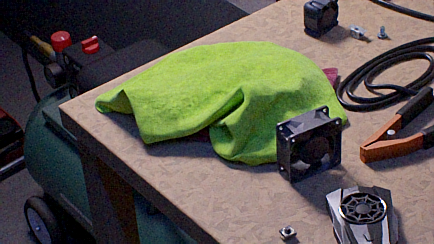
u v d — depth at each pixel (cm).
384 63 117.6
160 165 107.0
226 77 112.7
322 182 103.4
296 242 97.1
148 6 212.5
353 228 95.5
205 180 104.7
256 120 106.4
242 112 105.1
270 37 124.3
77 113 114.9
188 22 202.1
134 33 222.9
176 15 204.7
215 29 195.0
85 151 118.4
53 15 254.0
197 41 124.6
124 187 121.8
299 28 125.4
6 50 280.6
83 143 114.9
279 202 101.5
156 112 108.9
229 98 106.5
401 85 115.1
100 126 112.8
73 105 116.1
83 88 178.8
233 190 103.3
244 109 105.1
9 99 263.0
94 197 122.4
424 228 97.4
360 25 125.1
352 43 122.2
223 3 188.8
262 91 106.7
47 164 202.0
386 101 112.2
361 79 116.5
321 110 103.1
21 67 273.7
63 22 250.9
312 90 111.7
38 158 204.4
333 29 124.8
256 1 180.0
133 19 220.4
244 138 105.6
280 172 105.0
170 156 108.0
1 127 232.2
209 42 124.3
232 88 111.5
